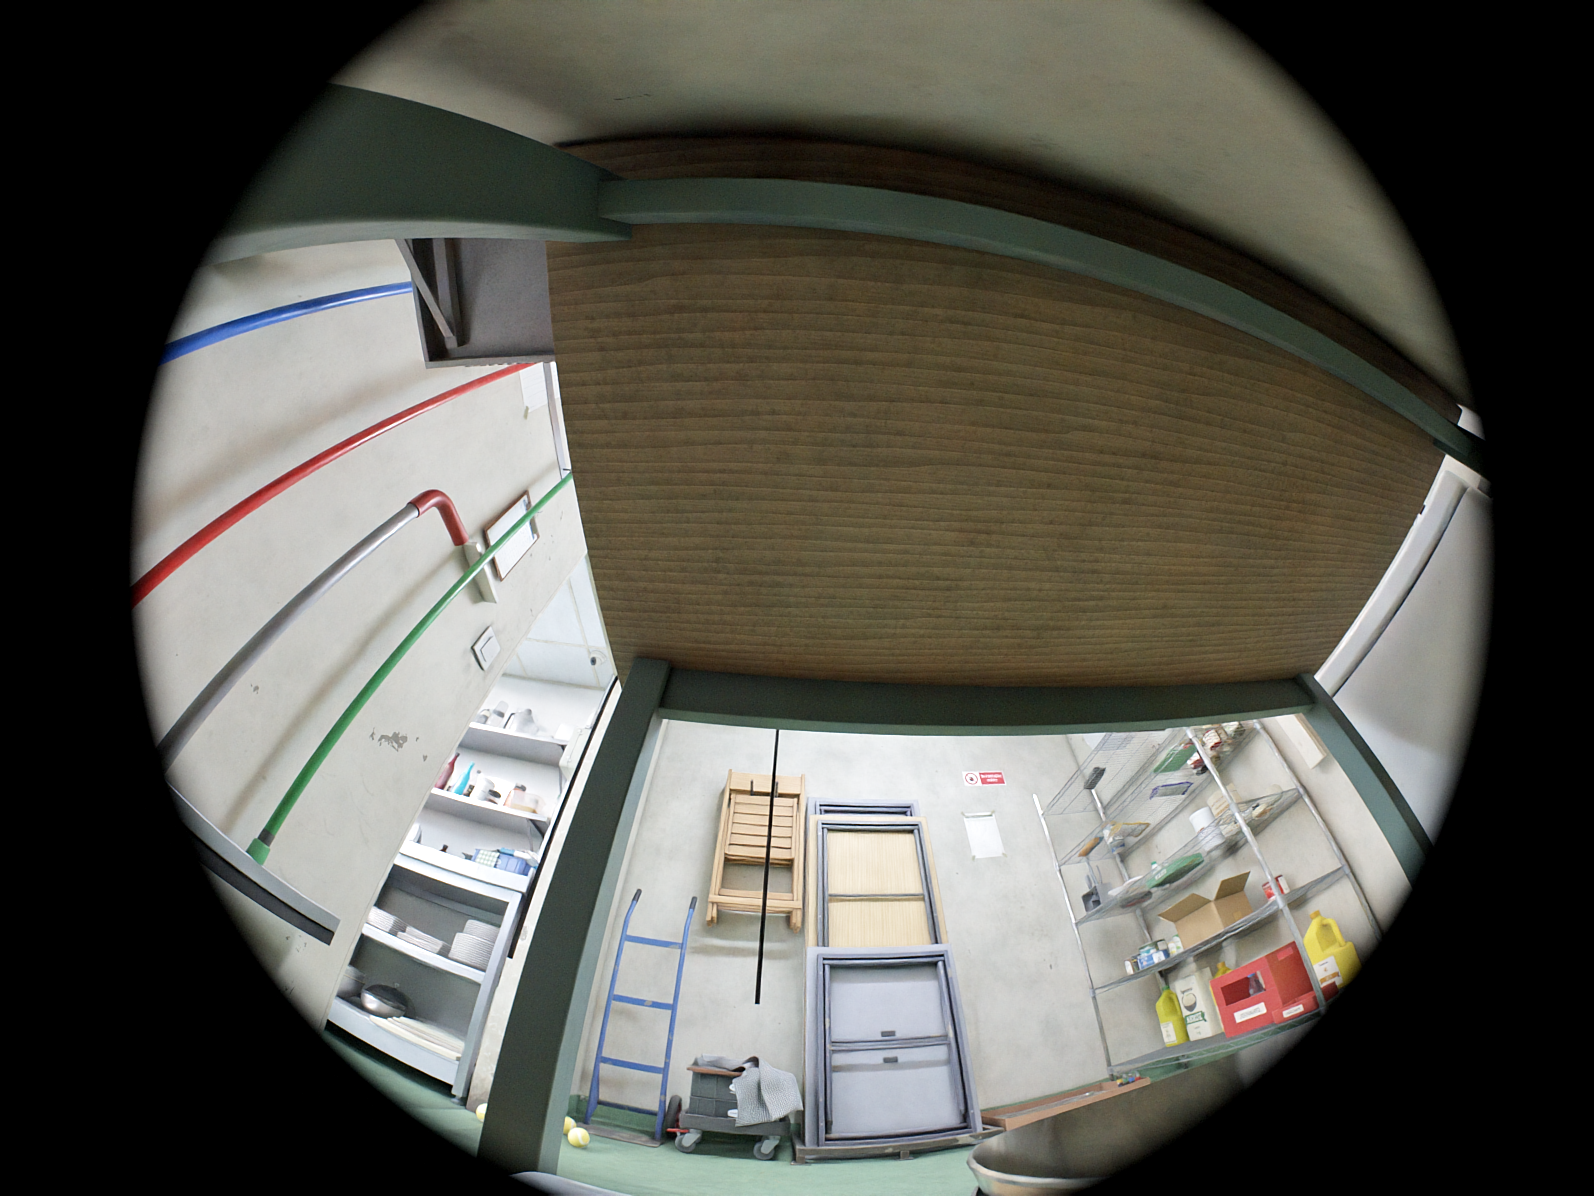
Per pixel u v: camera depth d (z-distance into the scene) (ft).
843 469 1.448
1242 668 2.009
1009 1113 3.888
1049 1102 3.996
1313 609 1.779
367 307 1.876
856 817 7.925
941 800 8.830
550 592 4.635
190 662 1.018
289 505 1.599
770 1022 5.288
